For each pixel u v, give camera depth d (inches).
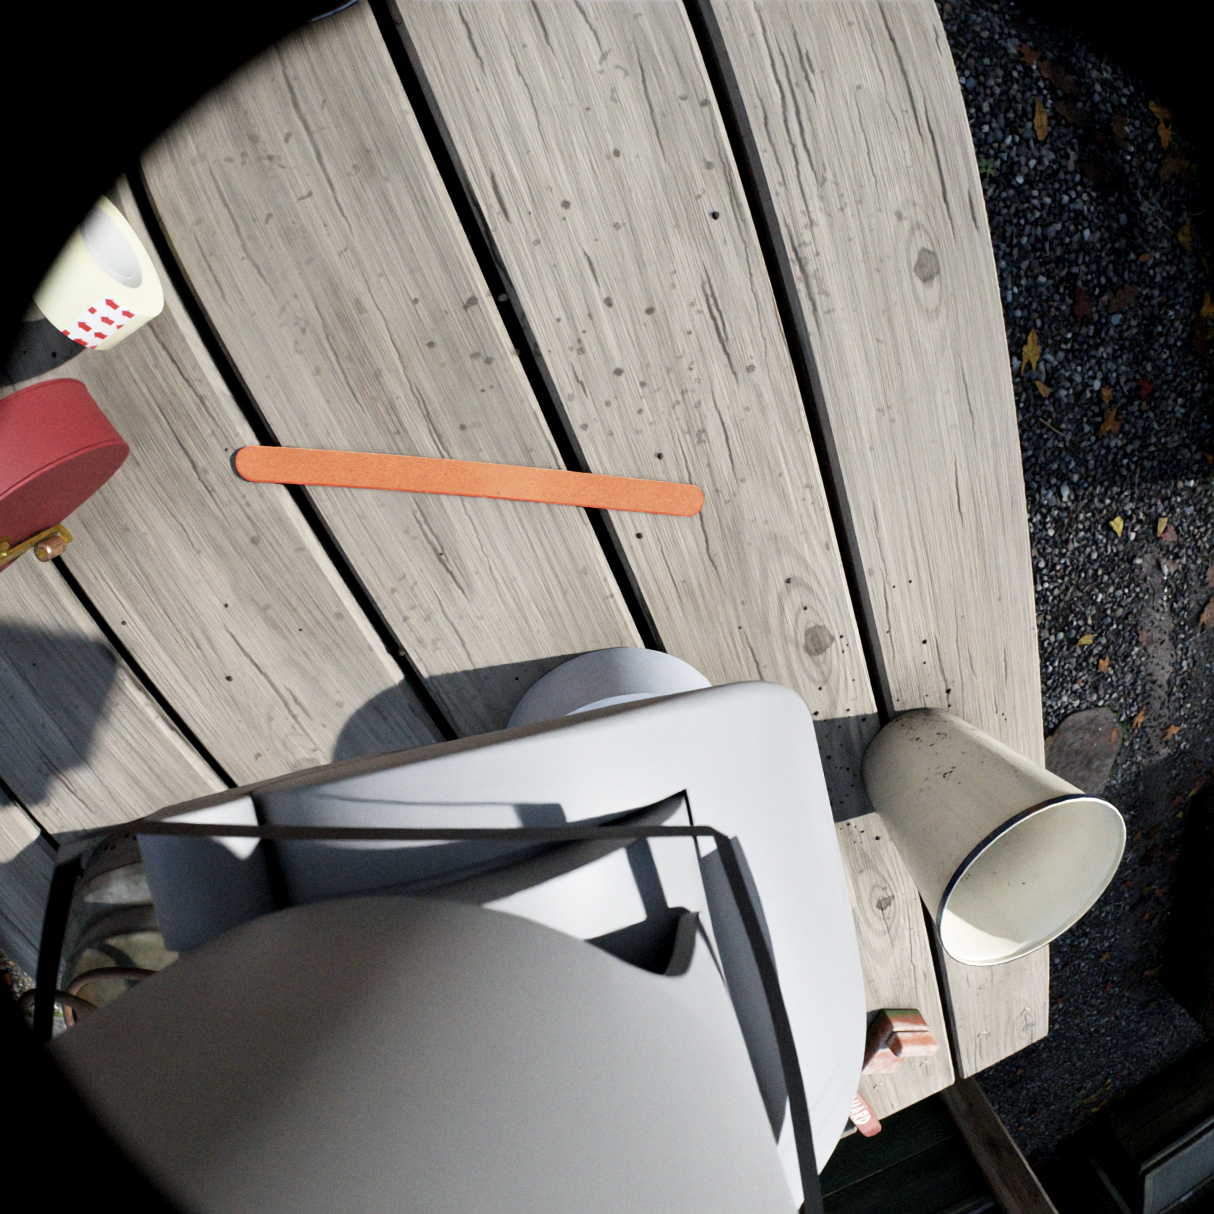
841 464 10.98
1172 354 47.24
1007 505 12.11
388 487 9.39
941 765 11.84
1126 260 43.15
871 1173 57.55
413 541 9.88
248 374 8.32
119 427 8.12
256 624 9.81
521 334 12.79
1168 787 71.59
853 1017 4.64
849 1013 4.57
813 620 12.20
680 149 8.38
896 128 8.81
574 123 7.95
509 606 10.69
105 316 6.27
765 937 3.81
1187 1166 105.53
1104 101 37.52
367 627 10.35
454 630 10.64
